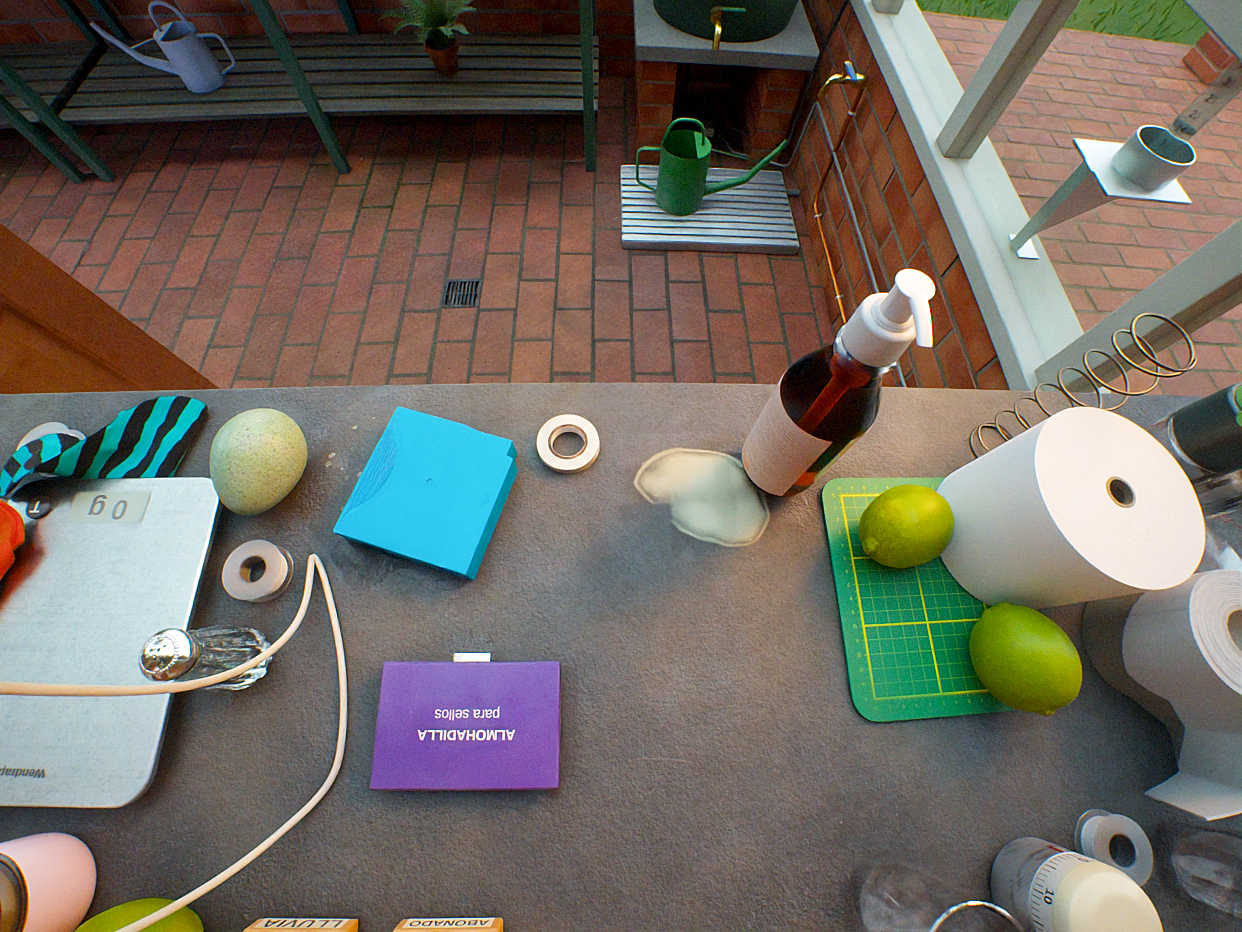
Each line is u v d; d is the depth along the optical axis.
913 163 1.063
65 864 0.247
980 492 0.319
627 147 1.796
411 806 0.288
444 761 0.285
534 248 1.581
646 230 1.583
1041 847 0.276
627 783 0.299
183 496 0.332
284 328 1.426
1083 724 0.323
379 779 0.279
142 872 0.265
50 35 1.655
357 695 0.309
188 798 0.281
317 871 0.272
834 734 0.315
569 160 1.750
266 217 1.588
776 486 0.344
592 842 0.286
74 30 1.649
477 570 0.341
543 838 0.286
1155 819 0.303
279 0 1.629
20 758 0.267
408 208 1.626
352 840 0.279
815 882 0.284
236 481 0.306
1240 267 0.489
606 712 0.314
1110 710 0.328
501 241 1.585
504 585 0.340
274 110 1.502
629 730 0.311
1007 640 0.291
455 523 0.332
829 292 1.518
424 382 1.377
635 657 0.328
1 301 0.678
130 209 1.583
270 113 1.497
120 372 0.877
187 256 1.514
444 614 0.331
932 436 0.401
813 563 0.357
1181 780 0.303
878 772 0.308
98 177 1.637
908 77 1.070
